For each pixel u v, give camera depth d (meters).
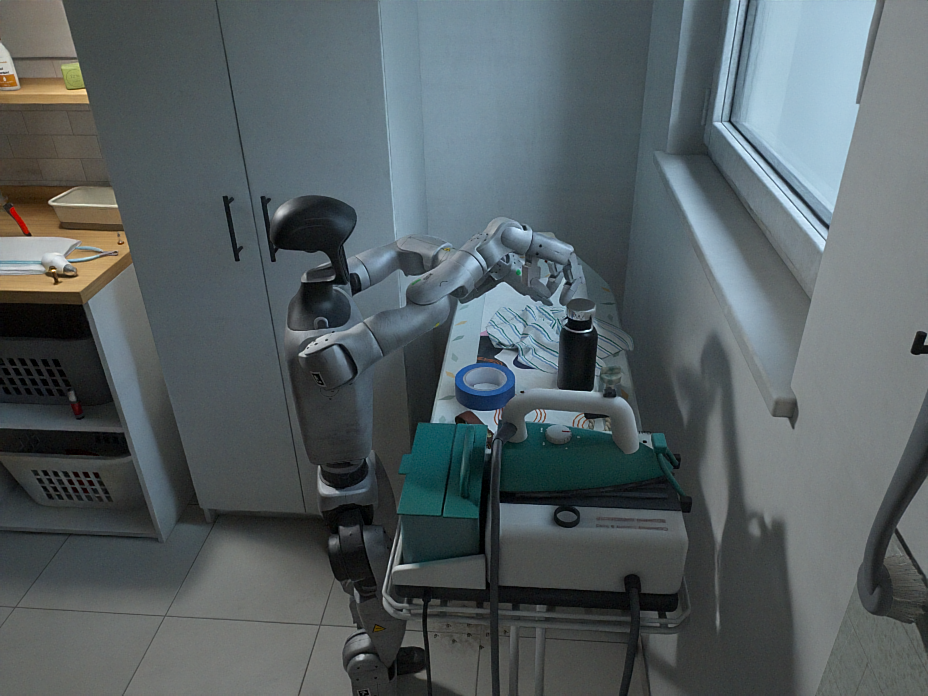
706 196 1.476
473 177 2.273
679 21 1.620
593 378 1.438
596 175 2.238
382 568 1.351
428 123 2.200
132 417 2.103
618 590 0.997
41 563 2.248
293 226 1.118
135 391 2.116
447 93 2.151
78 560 2.256
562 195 2.279
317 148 1.702
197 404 2.115
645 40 2.034
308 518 2.393
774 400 0.866
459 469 1.057
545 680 1.873
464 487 0.996
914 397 0.600
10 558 2.268
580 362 1.398
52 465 2.282
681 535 0.952
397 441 2.123
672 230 1.637
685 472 1.441
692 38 1.611
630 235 2.317
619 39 2.039
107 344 1.968
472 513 0.979
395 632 1.461
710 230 1.318
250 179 1.754
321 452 1.297
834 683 0.712
